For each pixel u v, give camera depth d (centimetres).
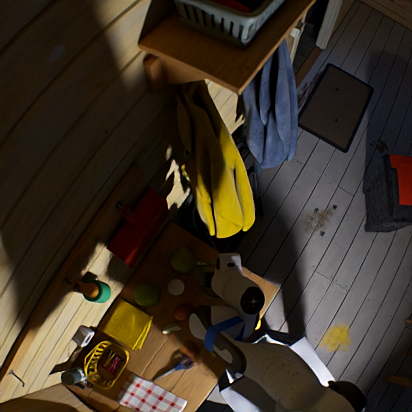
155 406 121.3
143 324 130.3
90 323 121.6
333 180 241.3
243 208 125.9
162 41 55.6
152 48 55.2
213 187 93.6
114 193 81.7
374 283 220.5
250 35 51.7
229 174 98.5
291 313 216.5
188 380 125.1
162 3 53.9
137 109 70.6
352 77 266.2
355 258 225.6
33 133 46.0
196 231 162.4
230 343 79.1
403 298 216.7
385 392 197.6
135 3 48.1
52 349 98.6
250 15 44.7
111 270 112.4
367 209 232.1
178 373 126.0
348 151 247.7
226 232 136.8
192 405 122.1
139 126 75.9
